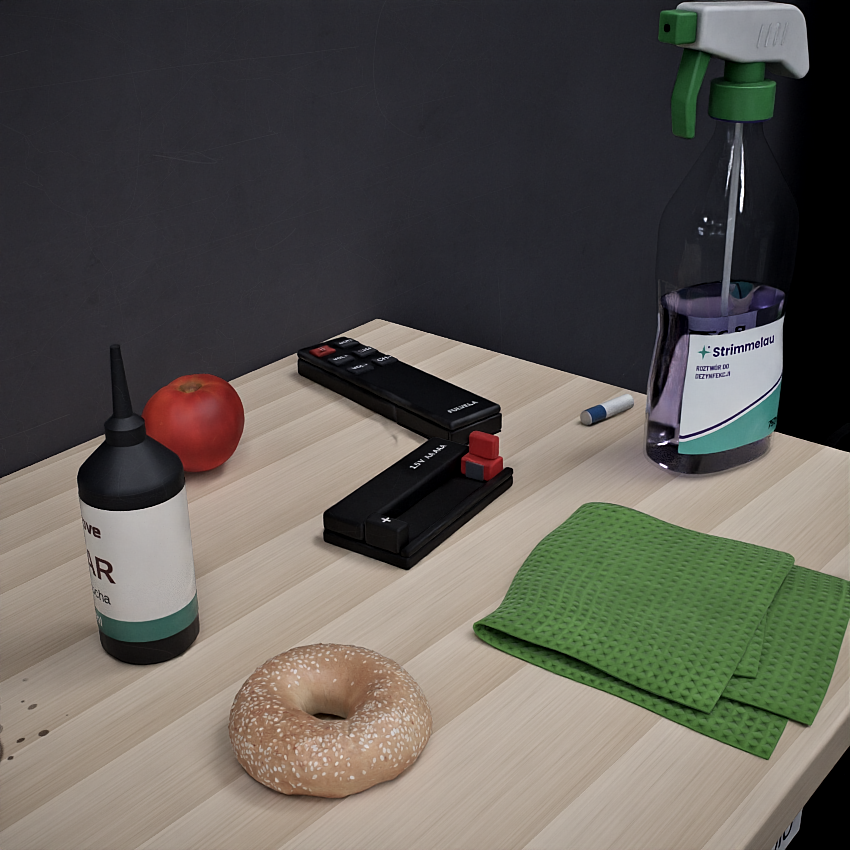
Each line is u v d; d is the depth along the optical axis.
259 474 0.771
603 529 0.695
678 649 0.589
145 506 0.557
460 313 1.116
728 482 0.756
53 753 0.538
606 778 0.521
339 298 0.981
